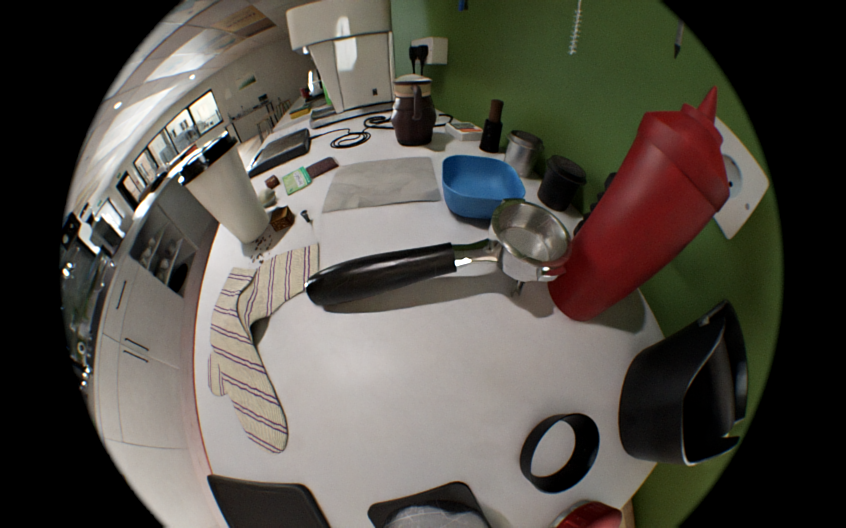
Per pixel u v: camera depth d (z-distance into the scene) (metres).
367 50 0.327
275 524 0.050
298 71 2.960
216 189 0.143
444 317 0.177
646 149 0.055
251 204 0.202
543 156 0.281
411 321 0.175
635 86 0.076
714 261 0.059
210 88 1.833
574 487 0.078
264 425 0.113
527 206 0.157
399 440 0.122
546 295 0.186
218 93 2.091
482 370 0.151
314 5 0.147
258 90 2.792
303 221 0.246
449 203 0.221
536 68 0.187
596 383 0.133
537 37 0.140
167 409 0.373
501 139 0.356
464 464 0.110
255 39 1.225
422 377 0.150
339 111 0.459
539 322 0.171
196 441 0.466
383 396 0.141
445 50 0.325
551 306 0.179
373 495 0.093
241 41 0.984
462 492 0.092
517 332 0.167
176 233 0.945
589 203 0.235
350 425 0.127
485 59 0.259
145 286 0.512
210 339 0.144
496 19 0.163
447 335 0.168
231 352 0.144
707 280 0.072
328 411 0.132
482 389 0.143
